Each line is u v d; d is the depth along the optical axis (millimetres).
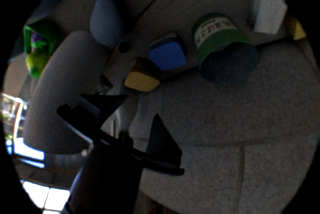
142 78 217
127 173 57
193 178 161
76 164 1653
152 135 137
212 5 83
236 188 98
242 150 118
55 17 62
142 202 225
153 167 99
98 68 163
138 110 379
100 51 156
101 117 92
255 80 126
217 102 176
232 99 155
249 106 128
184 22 122
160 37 149
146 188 236
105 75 279
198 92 214
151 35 152
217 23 83
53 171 1096
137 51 192
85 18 94
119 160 60
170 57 162
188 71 252
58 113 61
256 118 115
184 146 201
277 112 88
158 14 111
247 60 106
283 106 80
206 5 86
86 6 74
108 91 401
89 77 139
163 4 94
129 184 53
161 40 143
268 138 91
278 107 88
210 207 109
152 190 218
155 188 214
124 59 215
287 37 63
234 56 134
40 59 77
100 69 174
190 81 239
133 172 62
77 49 109
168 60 170
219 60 160
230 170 120
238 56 125
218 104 174
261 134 102
